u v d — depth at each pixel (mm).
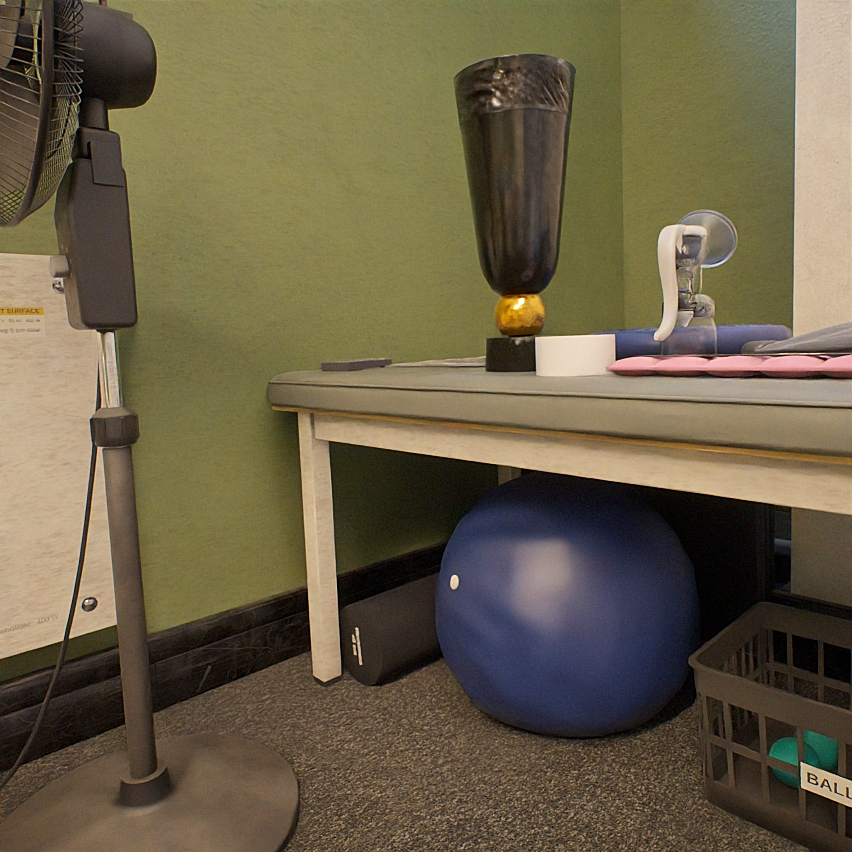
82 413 1094
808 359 665
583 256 2086
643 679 1001
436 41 1641
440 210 1673
